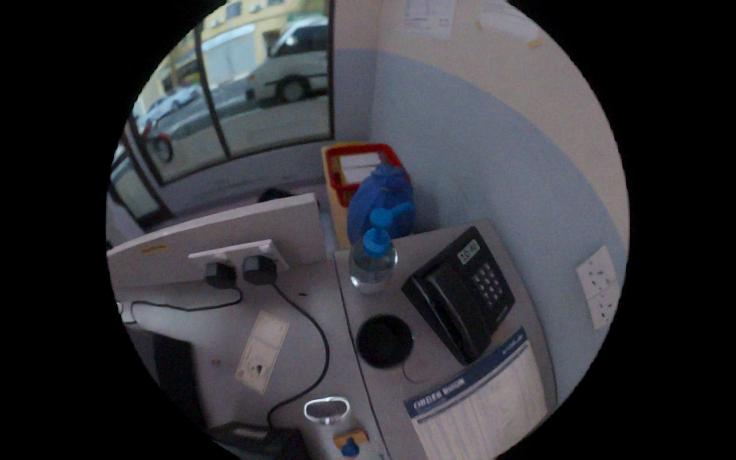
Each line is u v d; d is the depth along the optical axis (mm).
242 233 246
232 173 1379
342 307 326
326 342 283
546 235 309
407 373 261
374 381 252
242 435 111
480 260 331
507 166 393
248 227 240
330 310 321
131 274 208
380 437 185
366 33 814
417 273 282
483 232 444
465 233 350
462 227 448
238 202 1633
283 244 295
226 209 1574
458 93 478
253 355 252
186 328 245
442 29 389
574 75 111
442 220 759
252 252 229
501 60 274
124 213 694
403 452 162
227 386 203
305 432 180
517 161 357
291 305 319
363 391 240
